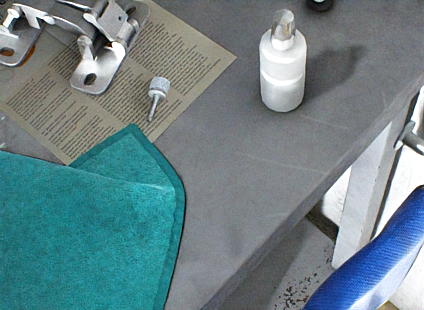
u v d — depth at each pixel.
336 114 0.672
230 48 0.712
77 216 0.637
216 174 0.653
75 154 0.672
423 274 1.249
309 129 0.667
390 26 0.712
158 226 0.630
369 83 0.684
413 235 0.728
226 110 0.682
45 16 0.682
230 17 0.729
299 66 0.622
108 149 0.669
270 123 0.672
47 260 0.625
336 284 0.701
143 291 0.608
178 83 0.698
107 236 0.631
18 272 0.622
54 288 0.614
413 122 0.772
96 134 0.680
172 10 0.738
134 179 0.654
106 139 0.674
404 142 0.777
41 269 0.622
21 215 0.640
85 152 0.672
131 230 0.630
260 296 1.313
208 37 0.720
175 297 0.606
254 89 0.690
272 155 0.658
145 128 0.679
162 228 0.630
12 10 0.686
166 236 0.628
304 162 0.653
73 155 0.672
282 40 0.597
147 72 0.706
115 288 0.610
